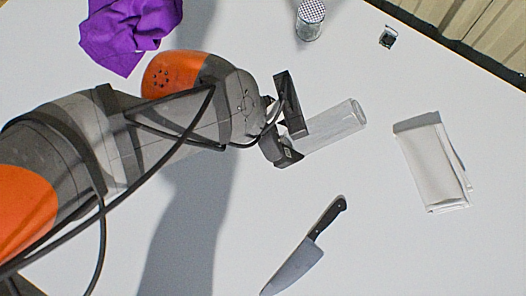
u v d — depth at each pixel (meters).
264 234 1.082
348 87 1.205
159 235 1.082
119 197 0.404
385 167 1.134
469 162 1.138
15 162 0.408
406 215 1.095
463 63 1.227
